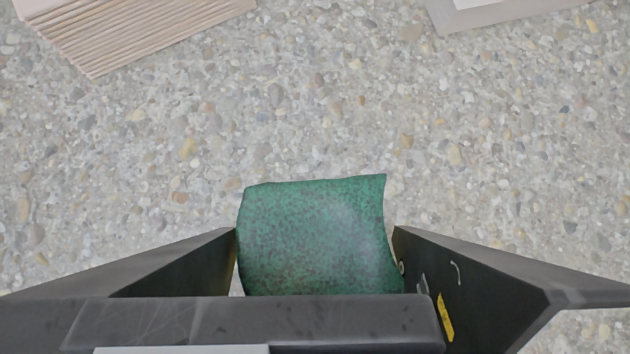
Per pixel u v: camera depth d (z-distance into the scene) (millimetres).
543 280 60
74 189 162
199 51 185
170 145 170
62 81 176
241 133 173
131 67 180
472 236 165
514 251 164
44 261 153
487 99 185
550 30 200
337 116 178
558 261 164
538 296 56
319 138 175
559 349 153
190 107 176
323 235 136
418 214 167
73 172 164
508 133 181
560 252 165
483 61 192
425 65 189
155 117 173
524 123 183
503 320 66
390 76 186
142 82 178
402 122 179
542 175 175
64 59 179
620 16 205
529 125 182
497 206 170
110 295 53
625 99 190
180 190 164
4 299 52
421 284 113
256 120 176
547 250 165
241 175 167
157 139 170
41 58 179
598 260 165
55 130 169
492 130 181
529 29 199
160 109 175
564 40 198
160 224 159
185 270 86
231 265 137
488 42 195
